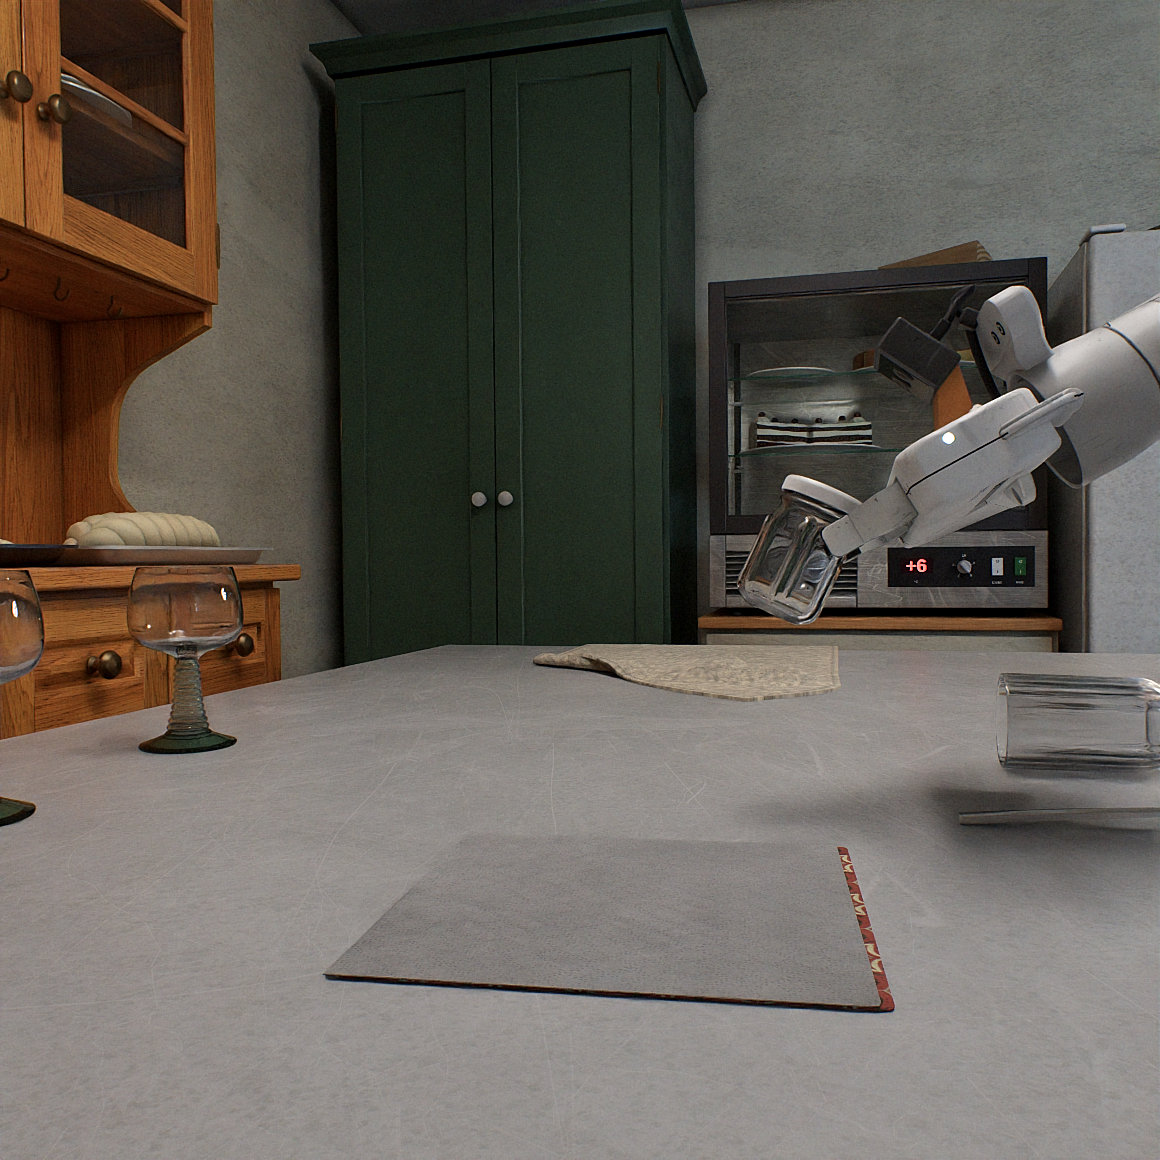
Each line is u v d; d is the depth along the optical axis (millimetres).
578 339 2304
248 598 1538
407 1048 316
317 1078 298
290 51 2420
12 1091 293
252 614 1548
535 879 475
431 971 370
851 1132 268
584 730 900
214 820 598
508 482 2346
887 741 832
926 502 503
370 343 2430
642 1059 308
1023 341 557
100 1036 326
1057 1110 277
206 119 1575
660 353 2252
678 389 2399
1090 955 384
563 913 429
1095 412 542
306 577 2482
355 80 2416
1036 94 2464
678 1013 339
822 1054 310
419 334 2399
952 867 494
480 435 2360
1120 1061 304
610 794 654
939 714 971
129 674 1295
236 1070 304
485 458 2358
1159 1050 310
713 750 800
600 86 2277
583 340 2301
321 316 2557
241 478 2219
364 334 2429
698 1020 333
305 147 2485
